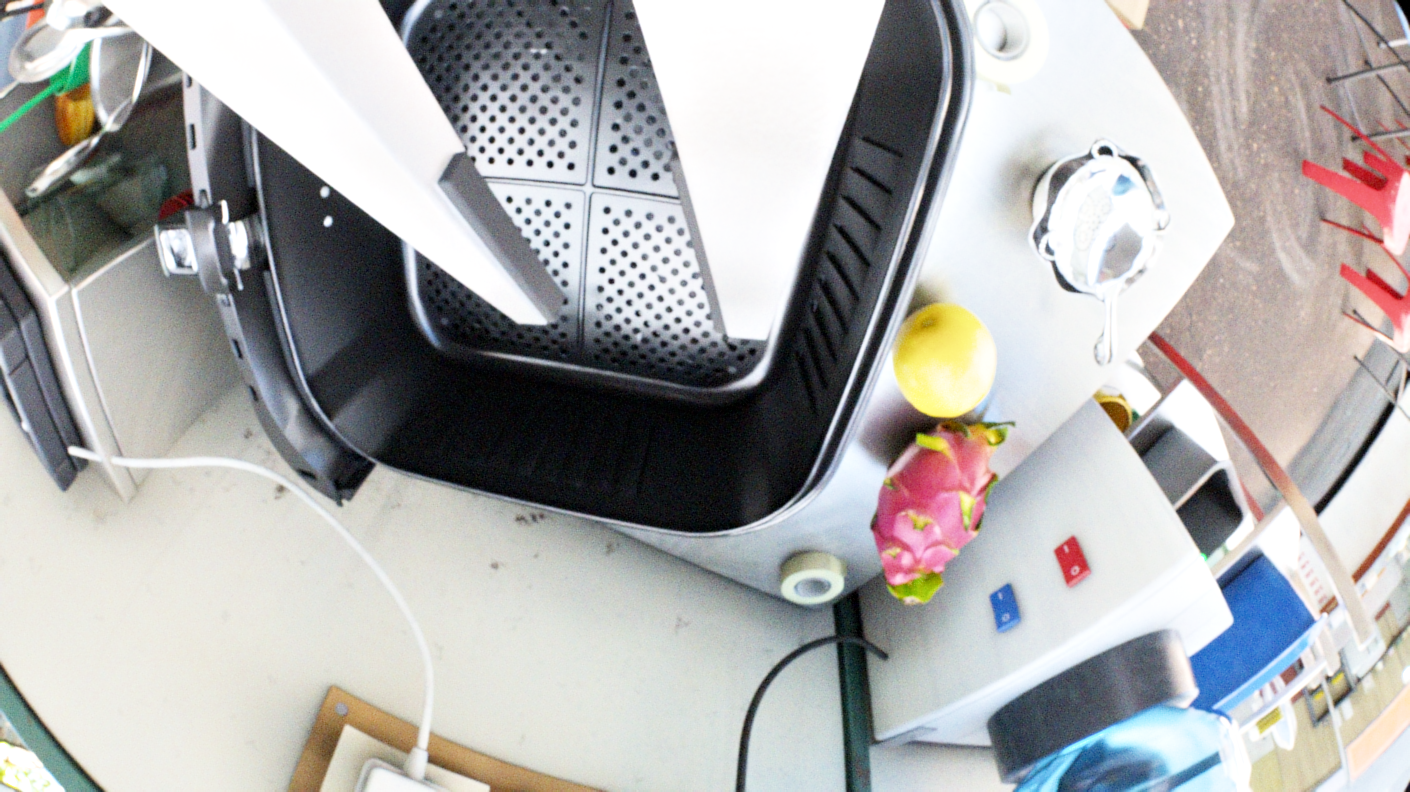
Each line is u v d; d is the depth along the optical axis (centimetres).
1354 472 105.7
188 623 17.3
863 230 16.7
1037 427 31.0
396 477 34.2
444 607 29.7
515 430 25.9
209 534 21.7
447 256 5.9
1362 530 86.2
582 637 33.9
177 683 14.5
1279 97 48.1
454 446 24.3
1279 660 30.4
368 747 17.8
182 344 19.7
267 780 14.9
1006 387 29.4
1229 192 74.4
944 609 39.5
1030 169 21.1
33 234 15.8
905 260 15.5
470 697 26.3
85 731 7.2
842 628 47.8
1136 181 16.9
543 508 22.6
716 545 41.2
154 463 17.1
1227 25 45.4
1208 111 64.1
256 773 14.7
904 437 32.7
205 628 18.0
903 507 27.9
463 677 27.0
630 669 34.0
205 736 13.9
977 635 34.7
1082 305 25.1
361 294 23.0
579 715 29.4
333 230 19.4
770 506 21.8
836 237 19.7
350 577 27.0
